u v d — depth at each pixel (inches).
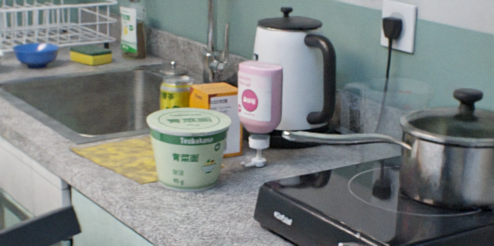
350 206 50.02
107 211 59.82
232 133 65.55
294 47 67.01
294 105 67.85
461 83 63.60
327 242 48.48
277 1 79.65
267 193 52.80
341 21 73.06
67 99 88.36
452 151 48.98
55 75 88.21
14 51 90.29
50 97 87.38
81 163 63.95
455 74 63.92
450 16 63.55
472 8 61.81
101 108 90.49
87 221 62.48
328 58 65.29
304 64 67.45
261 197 53.22
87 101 89.53
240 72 62.29
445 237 46.69
